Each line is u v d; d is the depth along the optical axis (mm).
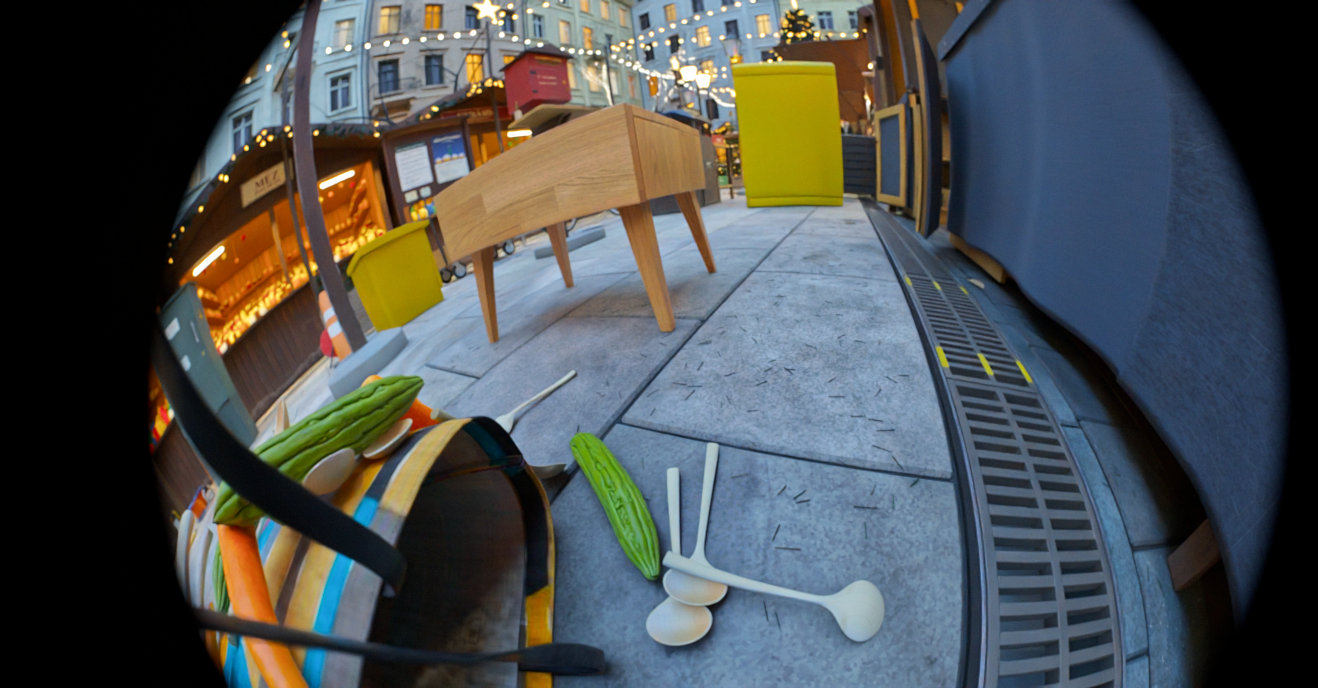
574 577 224
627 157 367
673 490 278
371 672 101
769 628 184
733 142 6794
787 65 1601
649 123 391
